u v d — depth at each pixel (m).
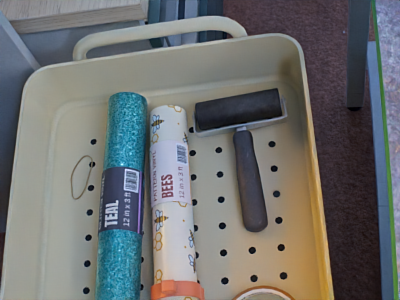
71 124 0.790
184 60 0.729
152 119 0.719
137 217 0.670
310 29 1.620
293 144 0.718
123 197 0.670
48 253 0.712
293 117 0.734
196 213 0.701
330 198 1.397
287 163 0.709
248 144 0.691
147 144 0.755
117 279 0.629
